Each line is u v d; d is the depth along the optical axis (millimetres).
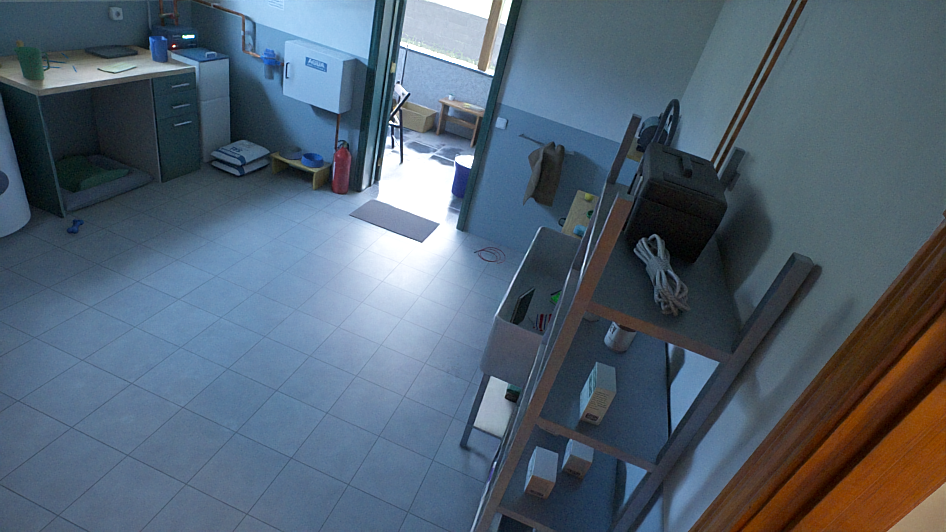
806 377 784
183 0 4161
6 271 2835
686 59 3445
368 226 4227
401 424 2622
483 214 4439
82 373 2414
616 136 3810
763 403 884
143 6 3956
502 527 1749
